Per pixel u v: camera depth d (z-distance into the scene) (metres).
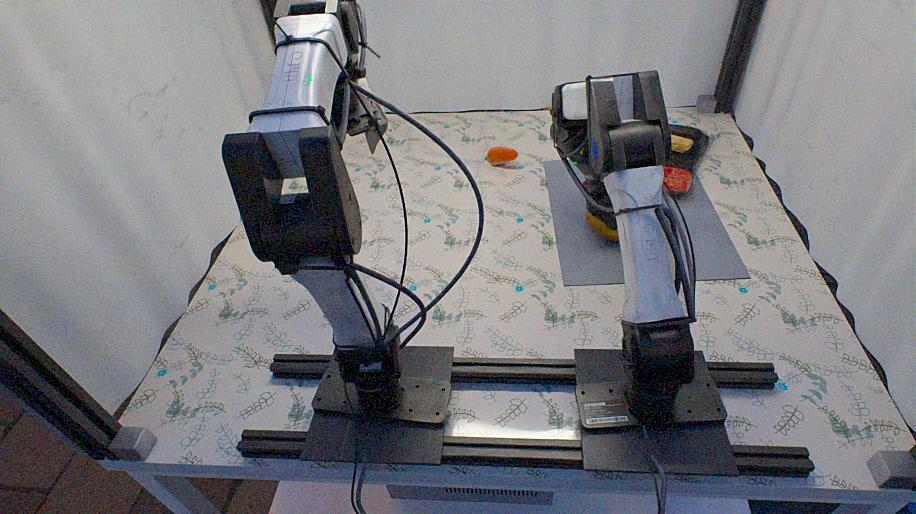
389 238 1.107
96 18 0.804
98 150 0.803
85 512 1.559
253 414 0.822
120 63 0.853
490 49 1.364
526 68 1.389
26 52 0.681
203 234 1.081
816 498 0.736
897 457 0.678
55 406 0.673
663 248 0.667
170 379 0.880
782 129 1.117
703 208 1.111
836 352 0.839
